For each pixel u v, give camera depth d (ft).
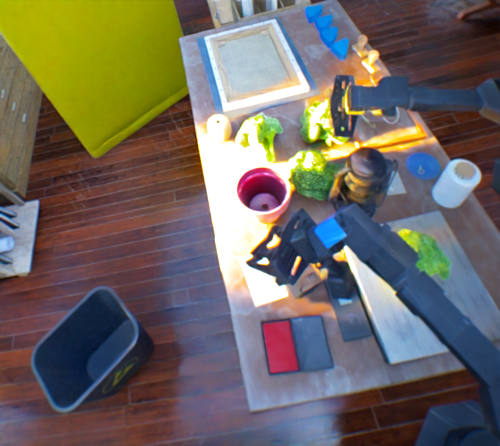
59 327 4.345
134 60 6.582
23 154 7.511
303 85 4.157
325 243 1.739
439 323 1.439
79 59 5.904
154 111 7.601
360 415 4.116
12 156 7.118
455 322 1.432
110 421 4.601
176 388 4.691
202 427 4.370
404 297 1.509
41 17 5.171
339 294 1.842
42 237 6.537
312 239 1.791
